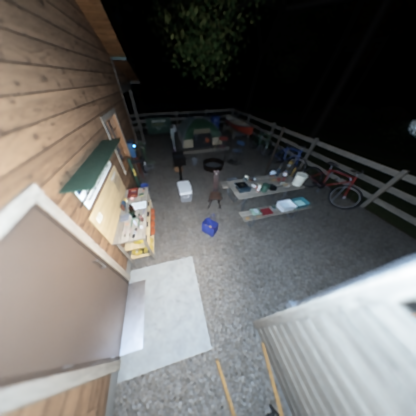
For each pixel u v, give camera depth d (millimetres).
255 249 2883
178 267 2626
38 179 1097
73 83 1789
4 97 953
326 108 6678
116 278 2040
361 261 2671
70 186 1330
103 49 3191
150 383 1631
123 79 4823
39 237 1031
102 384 1406
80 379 1146
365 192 3692
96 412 1274
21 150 1006
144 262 2707
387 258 2708
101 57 2972
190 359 1767
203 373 1682
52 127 1325
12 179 918
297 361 1209
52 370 960
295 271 2548
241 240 3046
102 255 1751
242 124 8382
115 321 1828
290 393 1390
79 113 1809
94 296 1511
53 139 1313
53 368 974
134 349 1835
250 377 1655
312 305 959
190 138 6424
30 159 1061
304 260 2698
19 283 862
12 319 800
